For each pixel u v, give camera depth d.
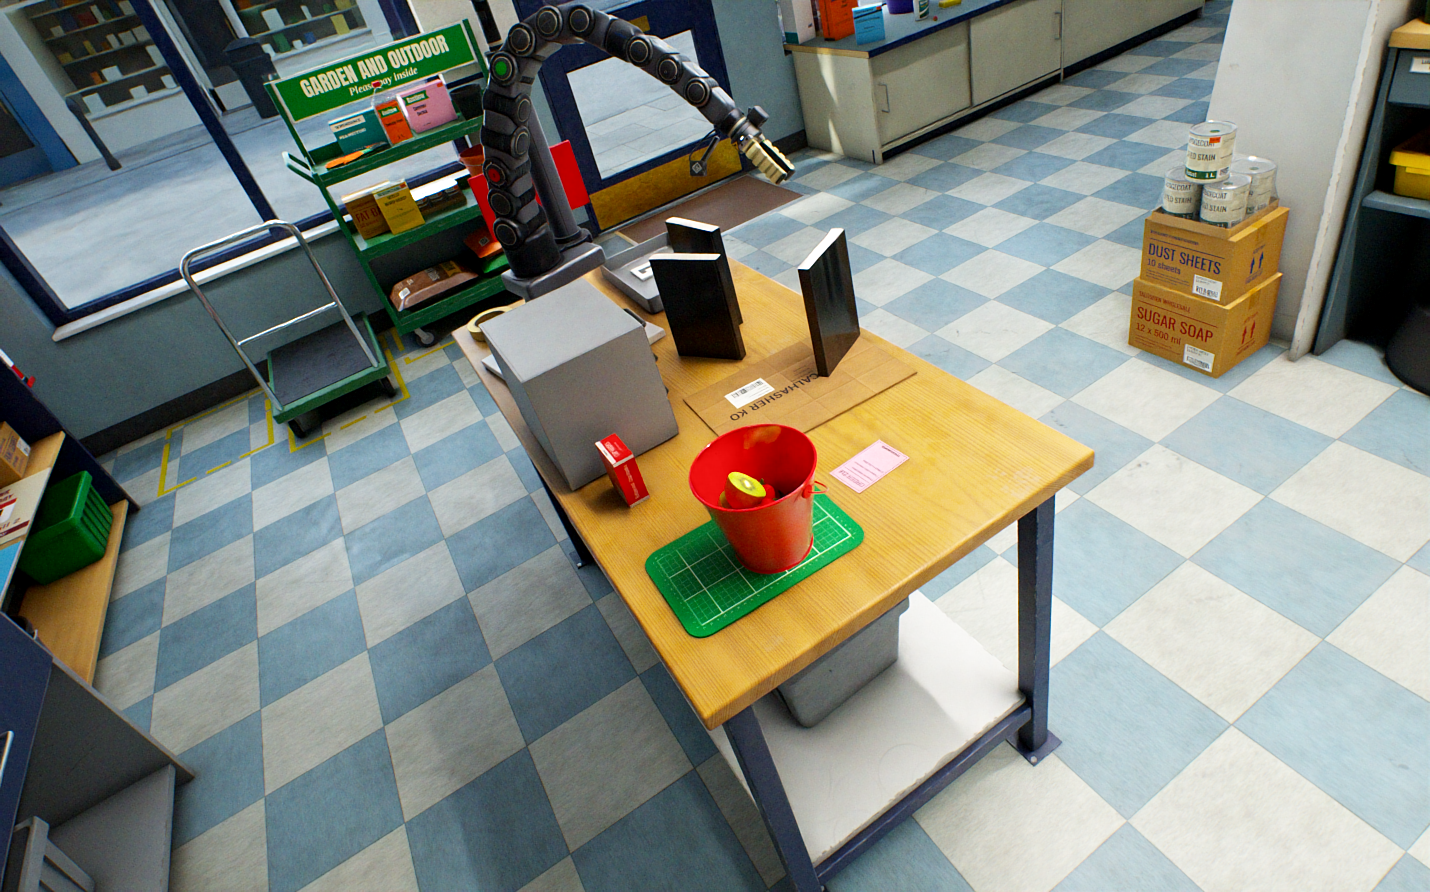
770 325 1.522
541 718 1.834
